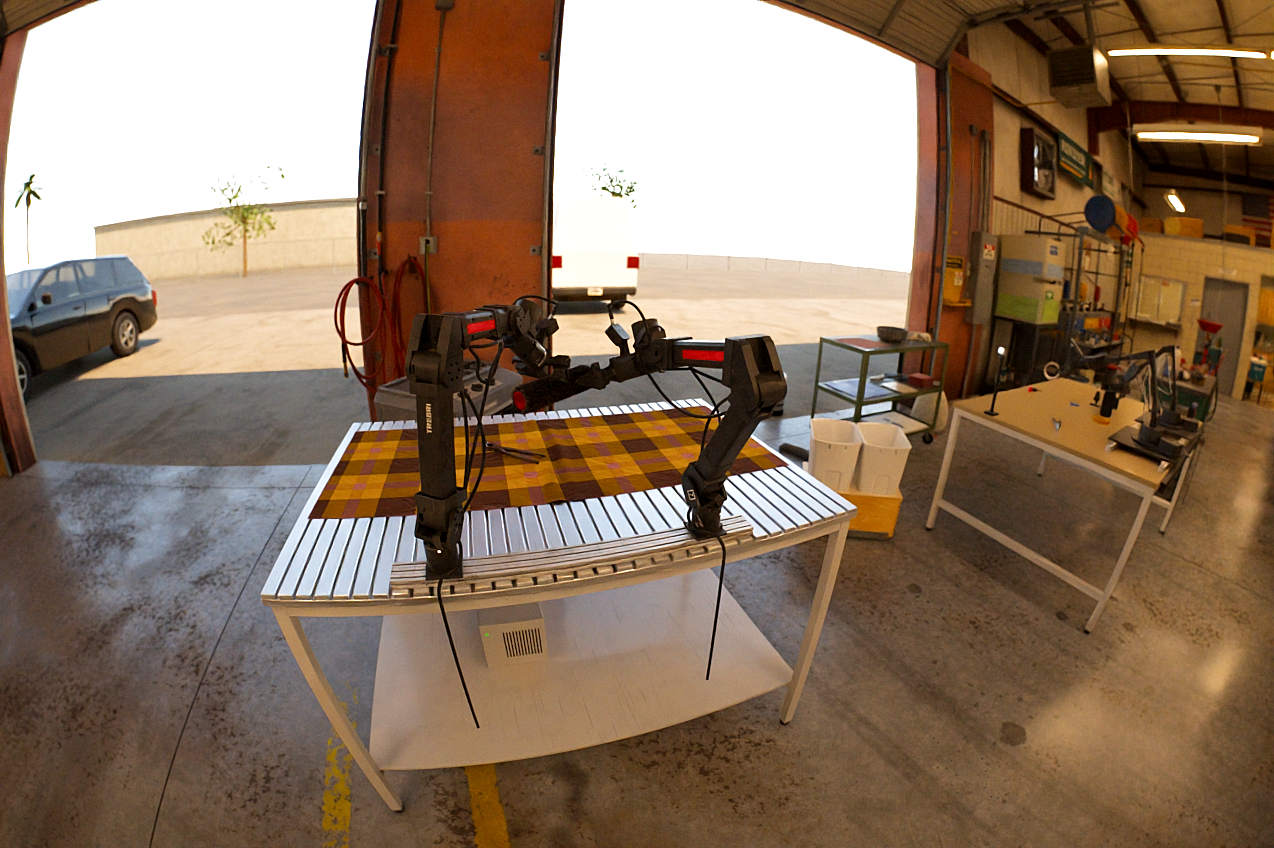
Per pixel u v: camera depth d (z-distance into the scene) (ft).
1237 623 3.020
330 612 2.189
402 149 7.925
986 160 13.992
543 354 3.502
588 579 2.736
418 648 4.140
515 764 3.514
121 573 4.007
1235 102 10.230
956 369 15.546
